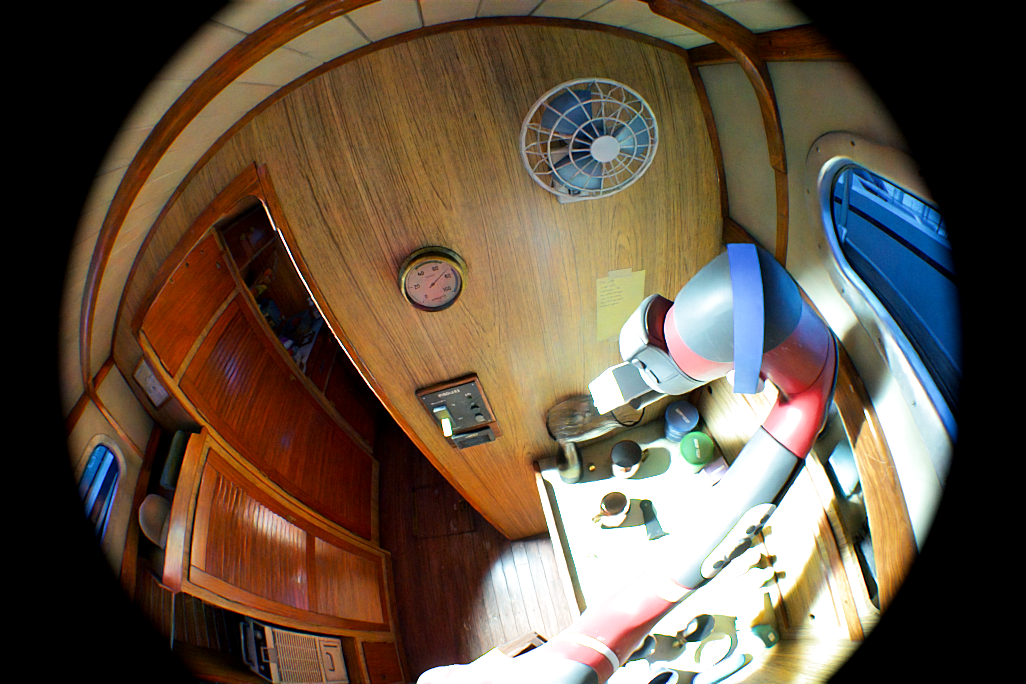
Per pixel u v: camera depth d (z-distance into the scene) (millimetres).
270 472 937
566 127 250
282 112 230
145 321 366
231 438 765
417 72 262
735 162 350
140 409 417
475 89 301
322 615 688
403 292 465
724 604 418
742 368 192
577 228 477
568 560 674
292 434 1197
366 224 406
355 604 933
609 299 581
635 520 708
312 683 353
